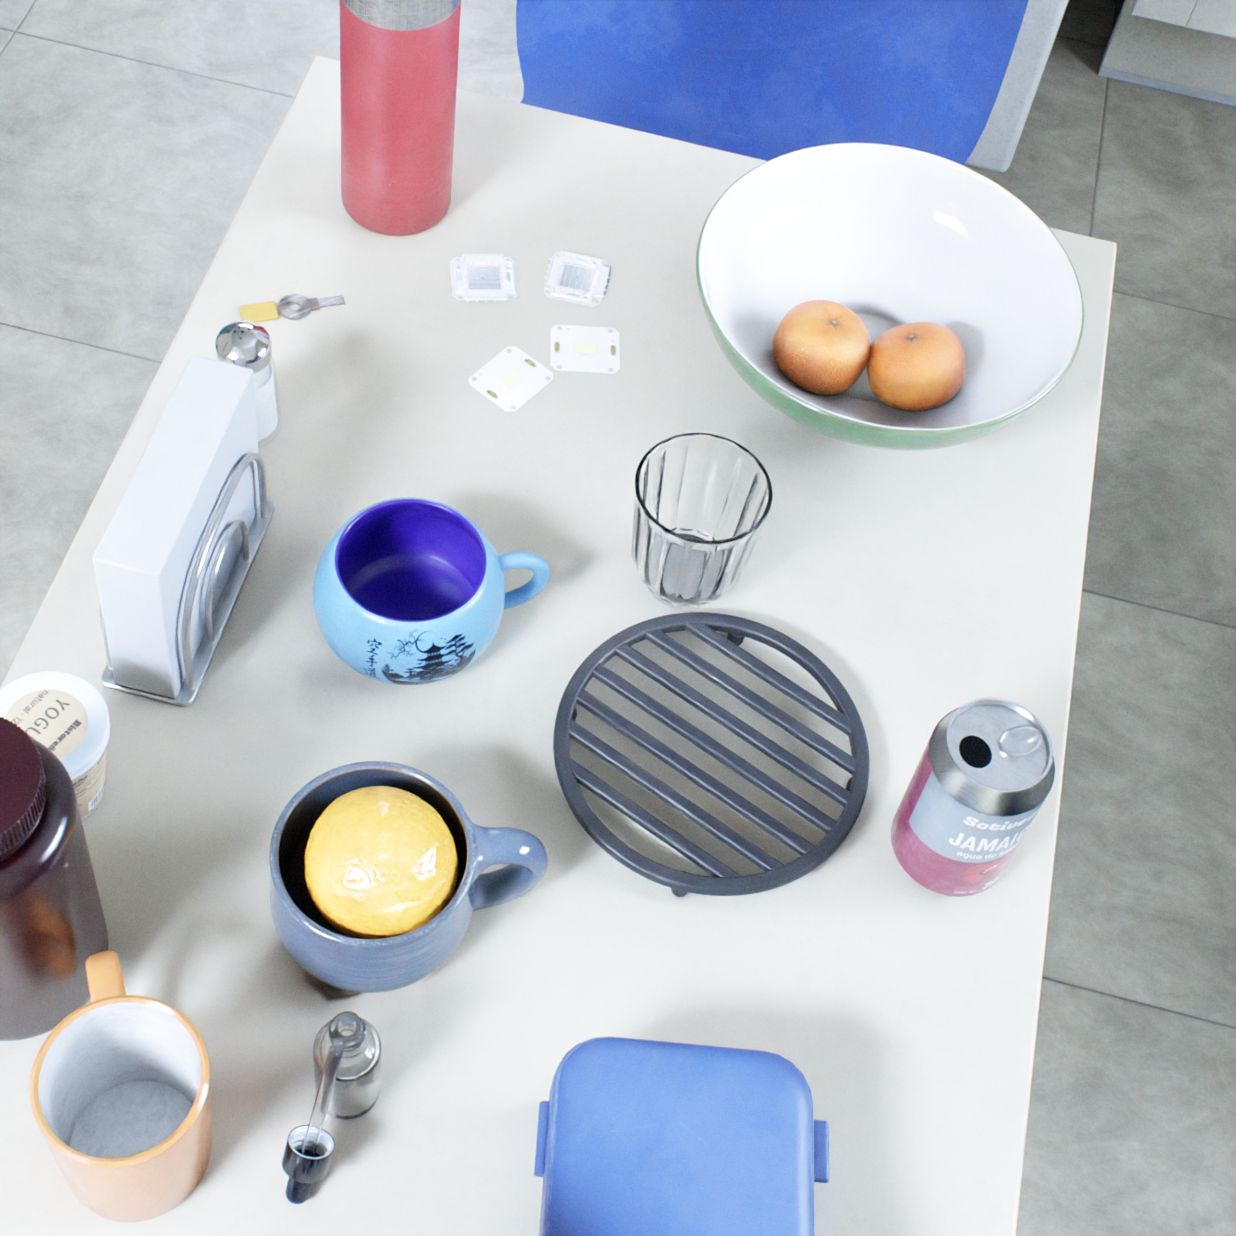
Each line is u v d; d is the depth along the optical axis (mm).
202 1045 917
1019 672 1198
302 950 1010
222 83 2517
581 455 1267
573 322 1335
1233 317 2434
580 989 1050
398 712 1141
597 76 1850
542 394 1294
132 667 1111
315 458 1245
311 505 1223
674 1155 926
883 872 1109
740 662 1165
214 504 1106
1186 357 2387
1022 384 1275
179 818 1088
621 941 1069
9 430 2157
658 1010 1047
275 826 1016
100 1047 953
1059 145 2594
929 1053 1047
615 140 1445
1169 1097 1823
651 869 1076
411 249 1361
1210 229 2525
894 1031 1053
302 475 1237
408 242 1365
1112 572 2181
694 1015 1048
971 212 1344
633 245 1383
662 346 1329
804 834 1118
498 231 1379
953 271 1348
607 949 1065
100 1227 955
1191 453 2296
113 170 2407
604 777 1128
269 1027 1022
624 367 1315
